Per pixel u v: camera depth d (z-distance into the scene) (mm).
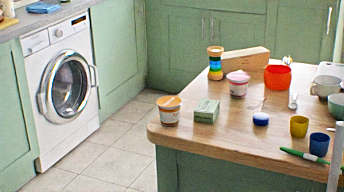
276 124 1333
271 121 1350
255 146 1227
